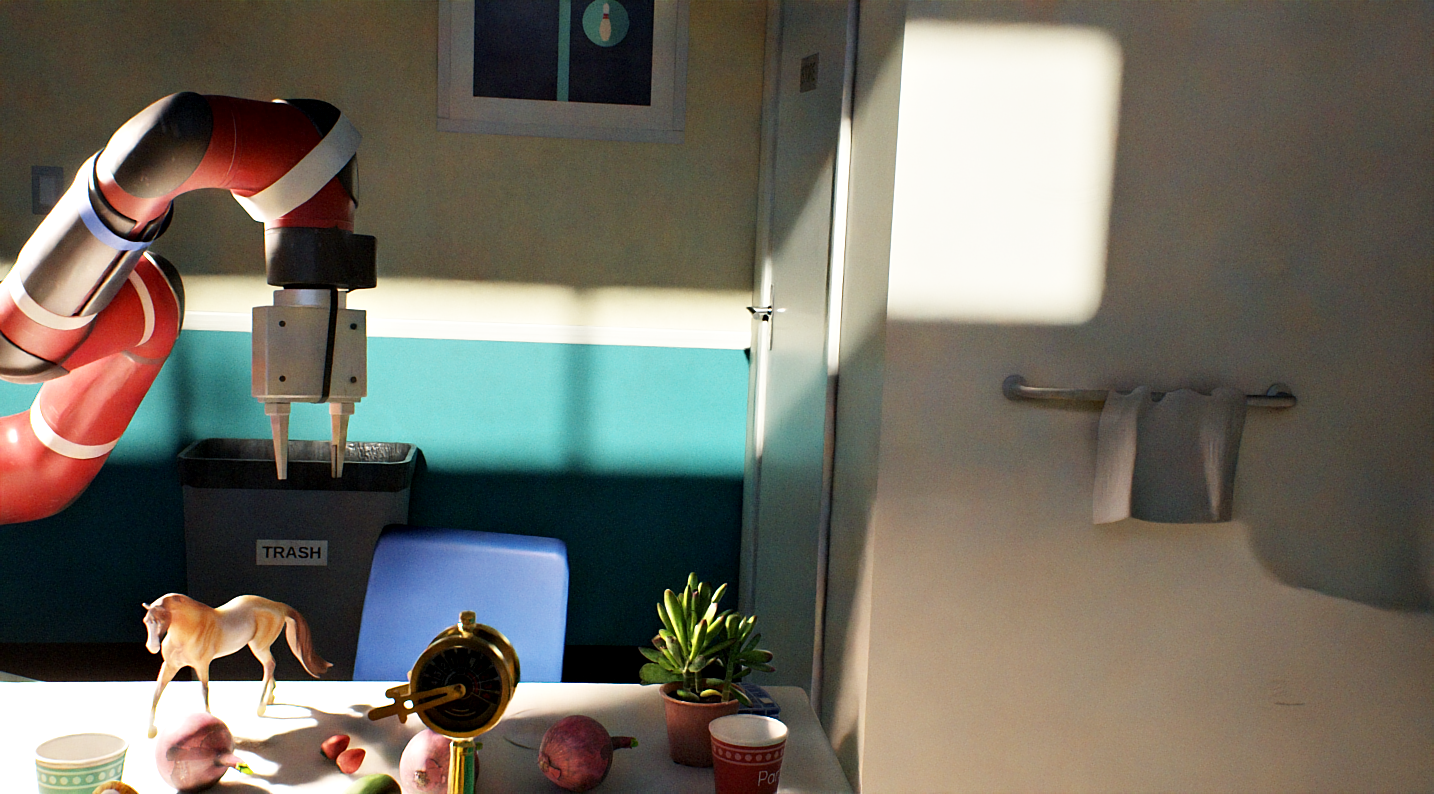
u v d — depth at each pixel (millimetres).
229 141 1573
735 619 1728
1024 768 2758
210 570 3995
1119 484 2614
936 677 2724
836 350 3075
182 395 4231
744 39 4247
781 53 3905
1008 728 2747
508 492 4338
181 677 4317
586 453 4344
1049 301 2662
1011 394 2670
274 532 3993
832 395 3057
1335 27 2648
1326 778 2806
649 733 1828
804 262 3461
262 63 4147
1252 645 2766
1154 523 2725
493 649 1288
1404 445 2746
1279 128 2660
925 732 2734
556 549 2499
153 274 1920
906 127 2605
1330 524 2752
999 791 2759
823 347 3196
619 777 1696
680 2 4207
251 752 1731
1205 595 2748
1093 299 2668
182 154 1557
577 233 4269
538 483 4343
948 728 2737
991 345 2662
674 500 4382
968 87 2606
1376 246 2699
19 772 1666
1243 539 2742
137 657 4301
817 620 3109
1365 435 2738
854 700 2813
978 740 2744
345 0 4146
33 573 4254
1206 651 2760
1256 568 2750
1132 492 2590
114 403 2060
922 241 2631
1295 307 2700
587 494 4358
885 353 2648
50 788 1474
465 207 4235
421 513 4324
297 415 4263
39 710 1841
